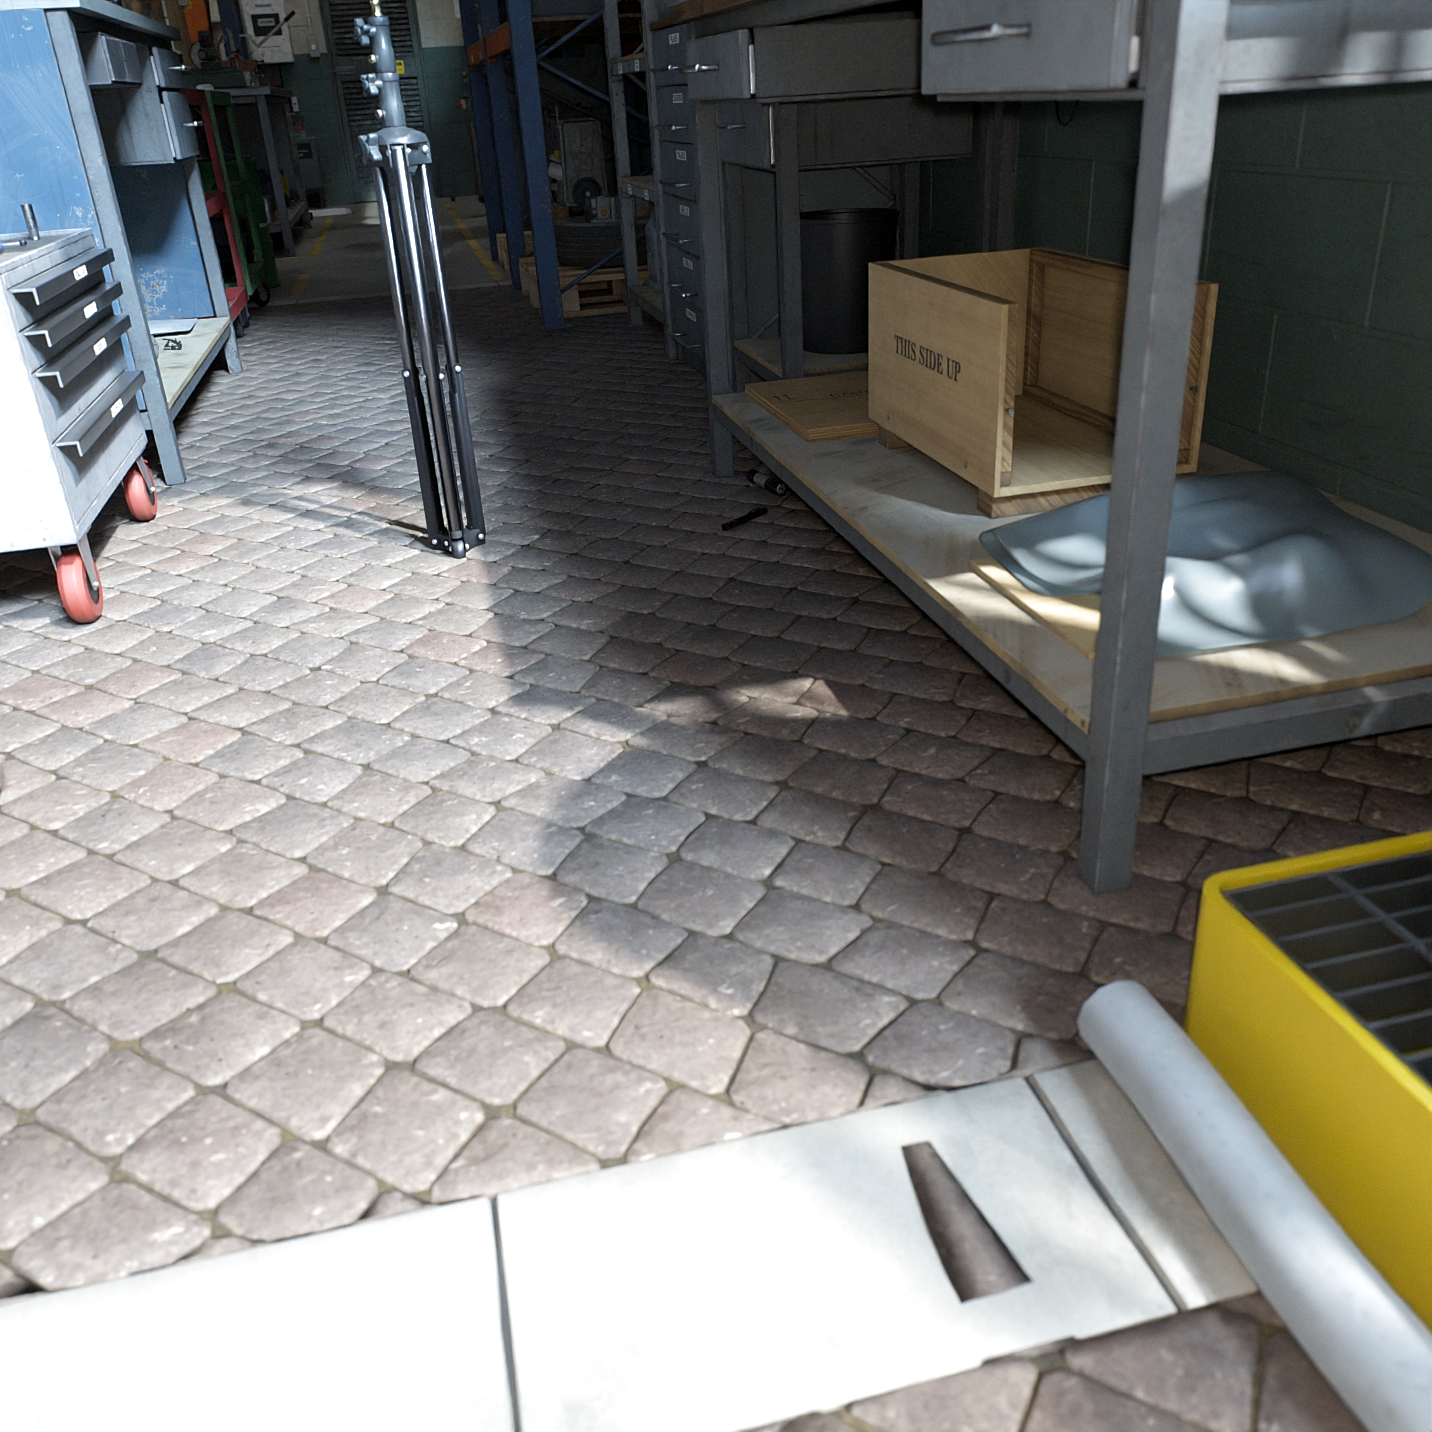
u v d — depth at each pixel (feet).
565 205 19.546
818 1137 3.297
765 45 6.491
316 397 12.178
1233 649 4.476
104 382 7.712
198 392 12.720
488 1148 3.328
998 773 4.955
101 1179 3.304
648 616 6.640
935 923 4.104
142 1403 2.734
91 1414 2.717
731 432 8.304
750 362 10.109
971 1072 3.483
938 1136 3.280
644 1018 3.760
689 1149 3.297
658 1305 2.884
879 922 4.123
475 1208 3.148
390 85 6.600
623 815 4.823
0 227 8.545
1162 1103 3.111
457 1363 2.777
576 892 4.376
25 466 6.410
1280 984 3.022
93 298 7.347
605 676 5.981
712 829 4.696
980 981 3.829
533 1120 3.417
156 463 10.177
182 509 8.960
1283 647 4.468
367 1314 2.899
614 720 5.557
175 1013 3.910
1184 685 4.240
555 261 14.637
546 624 6.612
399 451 10.097
